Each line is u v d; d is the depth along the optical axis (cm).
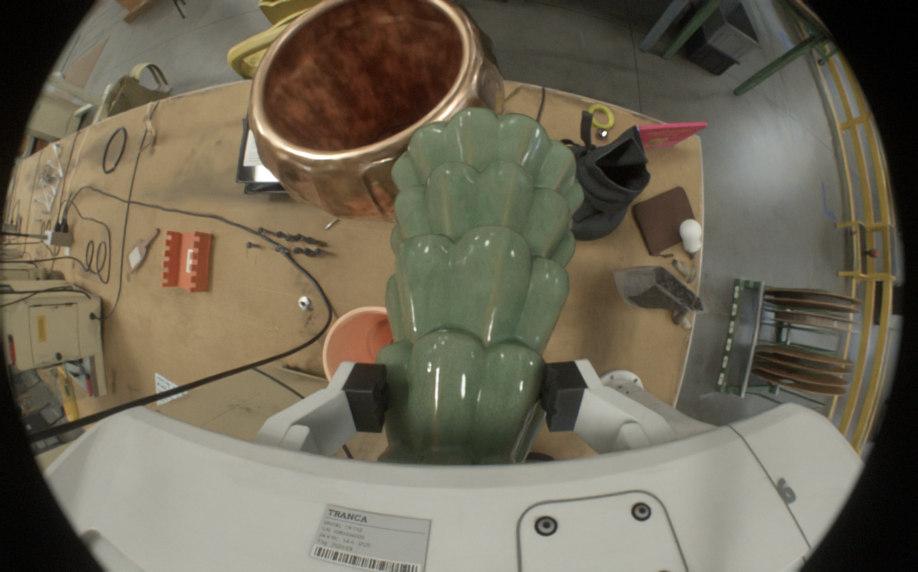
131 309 55.7
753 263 124.1
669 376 52.0
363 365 9.7
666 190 51.8
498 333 10.6
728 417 124.9
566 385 8.4
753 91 122.2
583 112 34.6
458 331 10.2
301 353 54.0
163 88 134.4
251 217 54.2
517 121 14.4
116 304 54.4
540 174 15.0
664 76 124.9
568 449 52.7
